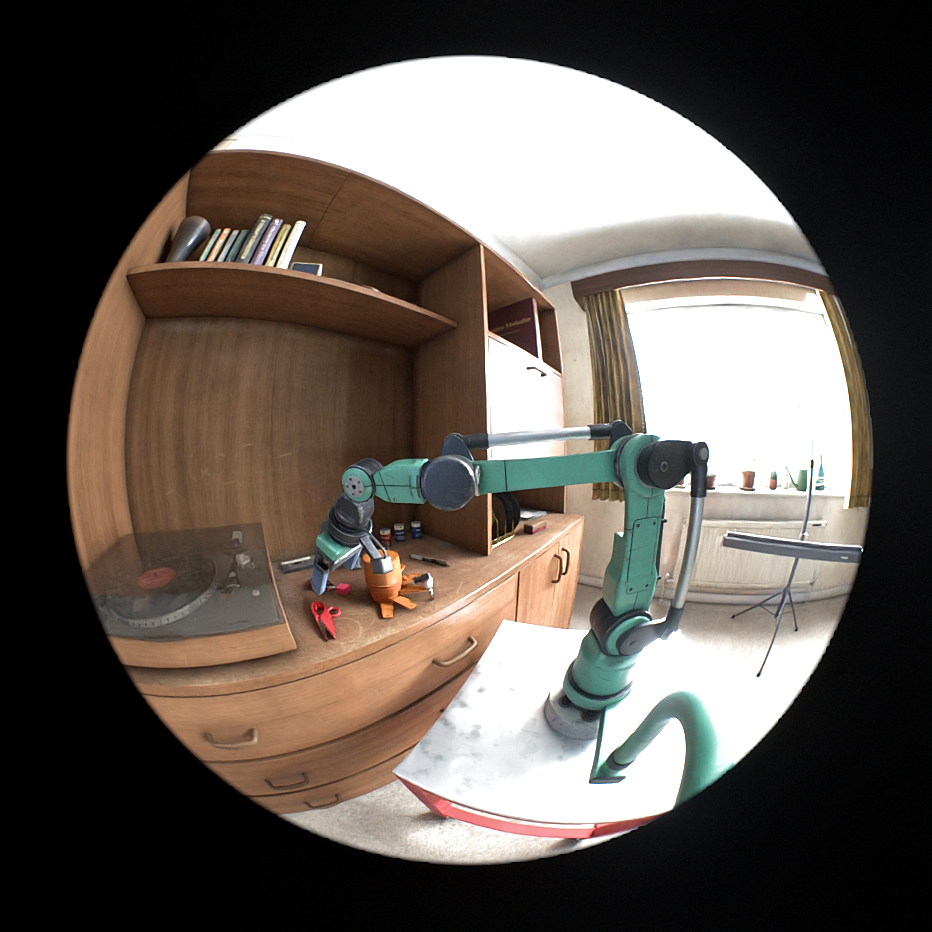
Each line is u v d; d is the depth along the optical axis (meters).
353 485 0.241
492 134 0.425
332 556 0.252
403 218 0.502
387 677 0.329
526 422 0.837
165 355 0.260
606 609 0.237
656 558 0.214
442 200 0.898
